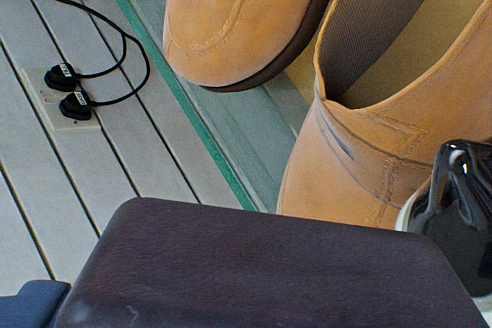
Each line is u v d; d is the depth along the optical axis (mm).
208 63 537
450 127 393
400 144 396
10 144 1669
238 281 80
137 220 93
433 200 274
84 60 1884
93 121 1767
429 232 278
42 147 1691
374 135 396
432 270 90
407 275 88
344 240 96
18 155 1659
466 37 358
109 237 88
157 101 1882
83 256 1566
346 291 81
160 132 1834
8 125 1697
